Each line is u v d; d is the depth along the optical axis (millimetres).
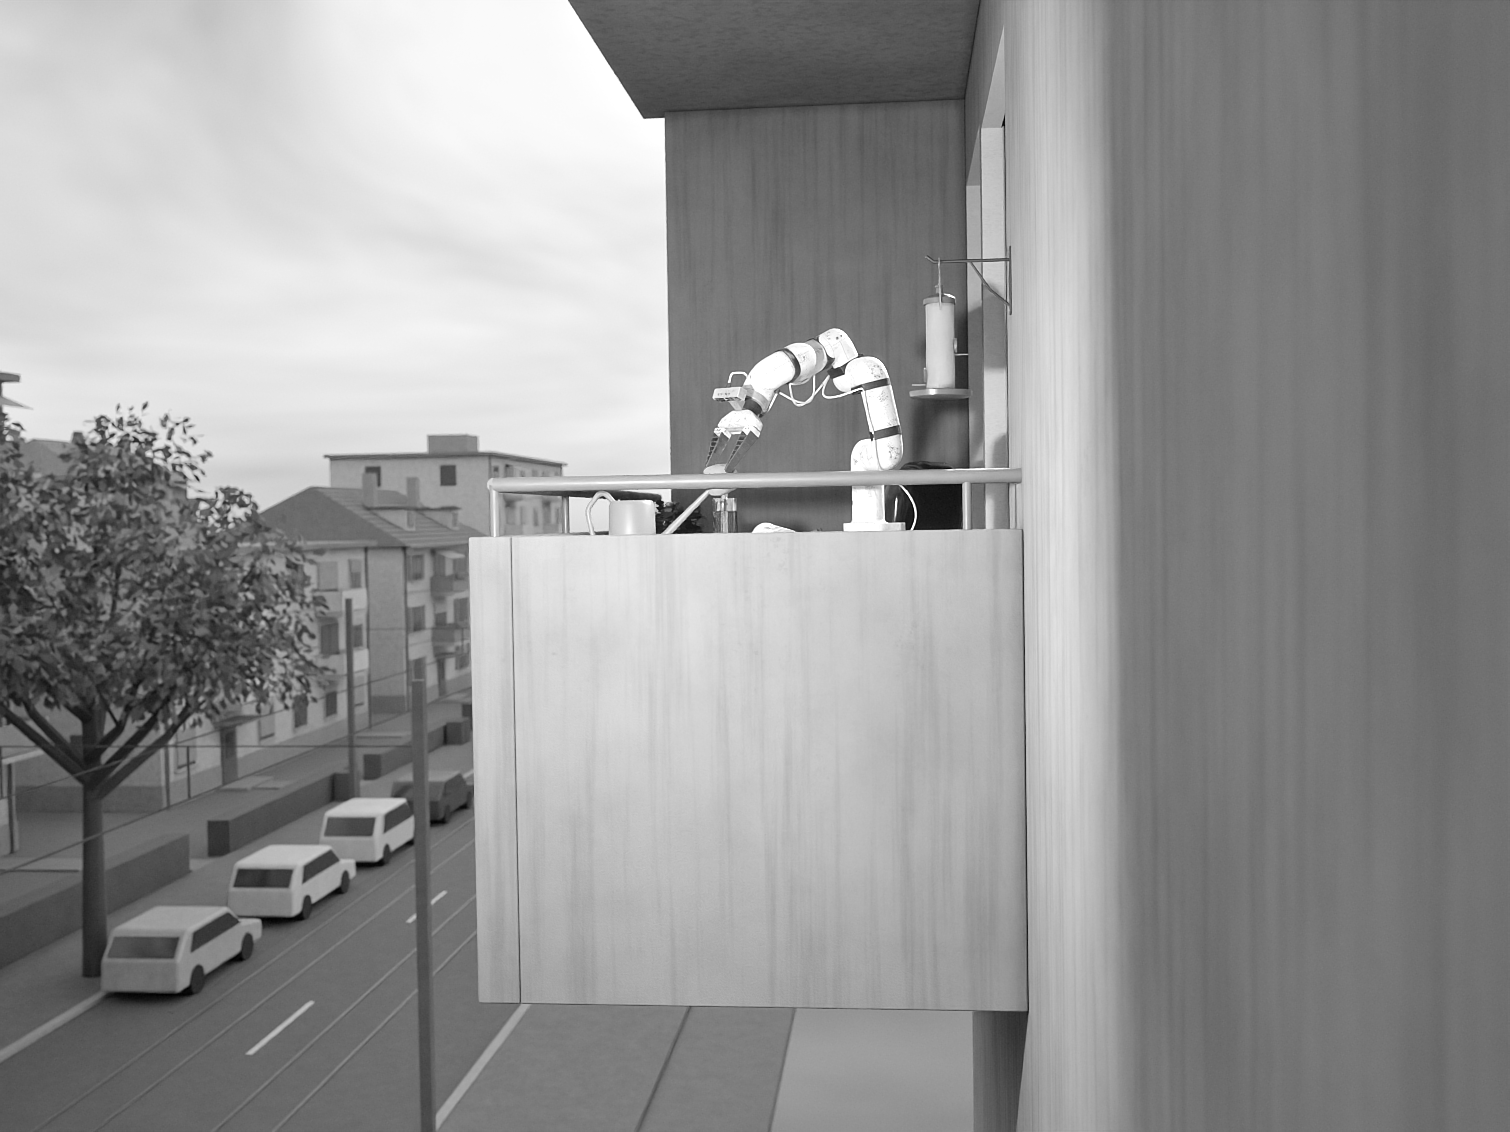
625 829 3348
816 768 3303
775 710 3308
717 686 3319
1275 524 1083
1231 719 1235
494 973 3387
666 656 3328
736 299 5693
